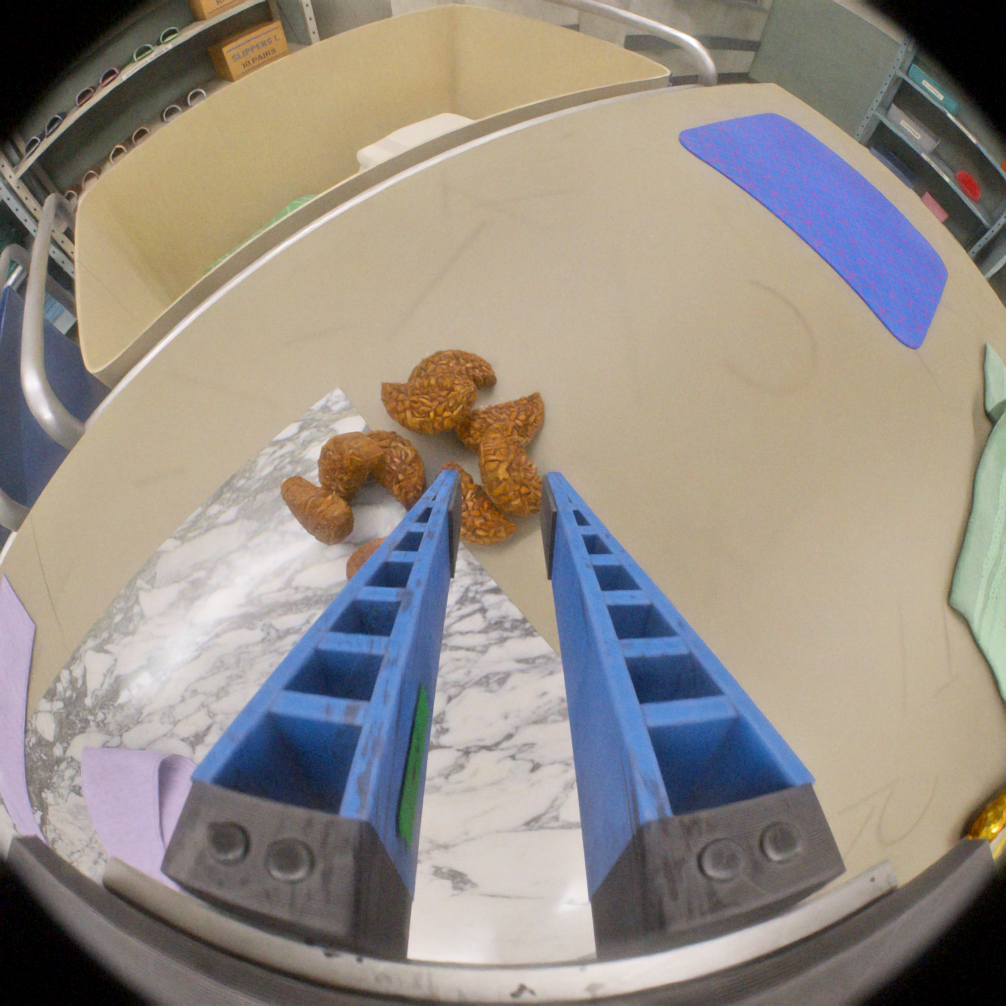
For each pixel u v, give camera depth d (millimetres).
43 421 205
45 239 244
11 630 169
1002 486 194
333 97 534
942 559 189
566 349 214
